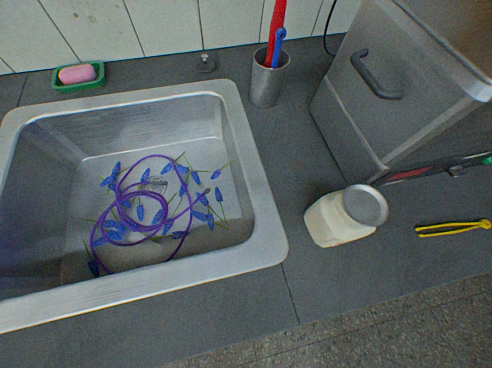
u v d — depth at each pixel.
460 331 0.979
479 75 0.173
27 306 0.280
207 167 0.571
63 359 0.257
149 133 0.545
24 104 0.446
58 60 0.484
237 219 0.506
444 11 0.214
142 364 0.256
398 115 0.242
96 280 0.295
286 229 0.333
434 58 0.197
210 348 0.264
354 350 0.941
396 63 0.233
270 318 0.279
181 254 0.469
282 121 0.434
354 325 0.984
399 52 0.227
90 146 0.540
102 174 0.556
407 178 0.339
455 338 0.966
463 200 0.360
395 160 0.262
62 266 0.453
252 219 0.375
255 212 0.344
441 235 0.332
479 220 0.340
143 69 0.502
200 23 0.482
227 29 0.505
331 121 0.366
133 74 0.493
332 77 0.342
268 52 0.374
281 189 0.365
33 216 0.407
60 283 0.437
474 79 0.176
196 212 0.483
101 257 0.463
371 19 0.252
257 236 0.325
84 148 0.541
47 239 0.430
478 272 0.308
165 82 0.482
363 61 0.276
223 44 0.536
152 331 0.271
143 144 0.579
